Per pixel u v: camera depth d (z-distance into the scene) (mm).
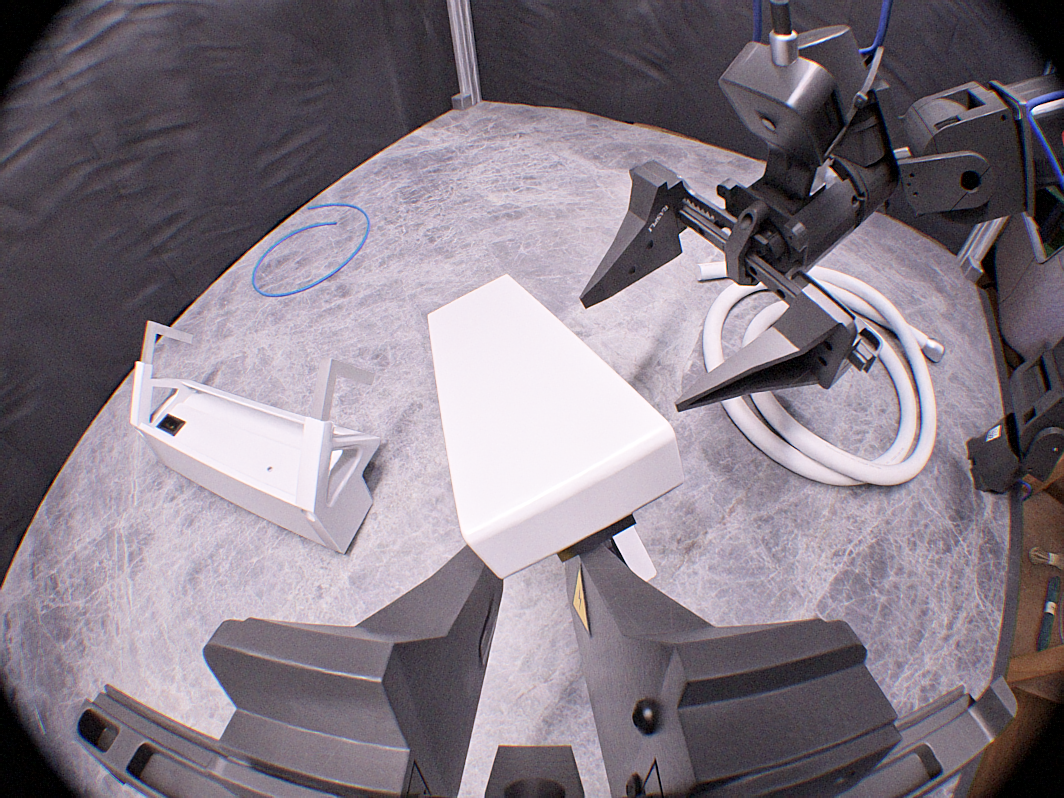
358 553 285
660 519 290
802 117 120
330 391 243
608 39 539
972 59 242
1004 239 943
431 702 56
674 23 473
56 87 169
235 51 343
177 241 405
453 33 609
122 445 344
